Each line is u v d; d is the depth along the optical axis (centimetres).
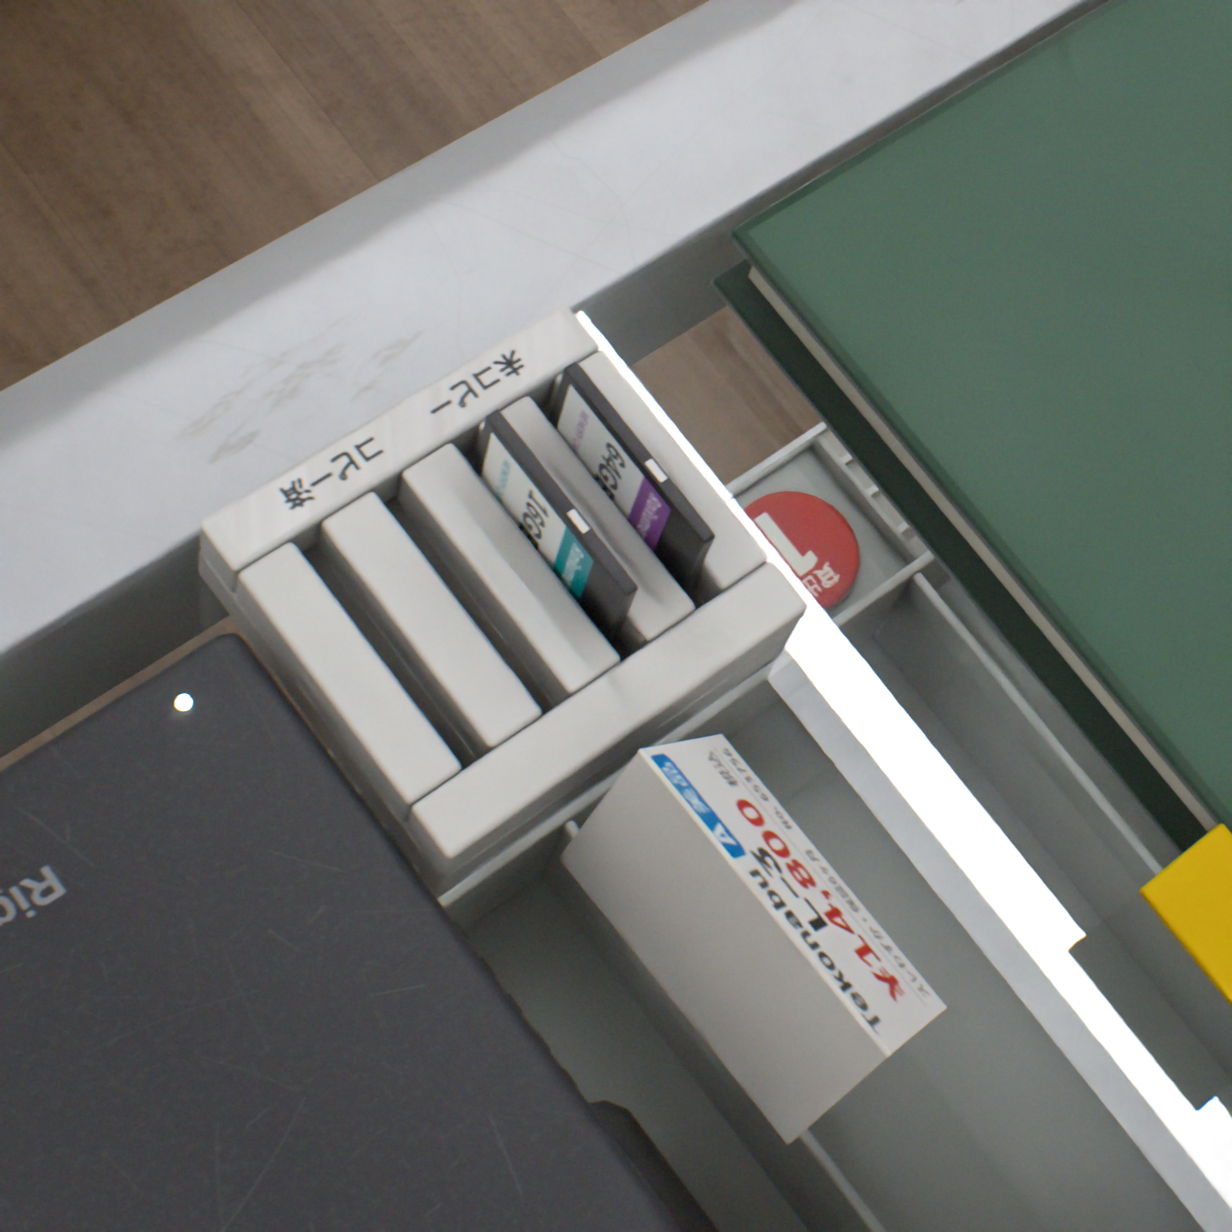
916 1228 66.5
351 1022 33.5
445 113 147.5
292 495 36.2
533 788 35.2
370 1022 33.5
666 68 43.1
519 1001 66.8
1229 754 37.8
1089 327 40.5
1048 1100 68.8
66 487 37.3
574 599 36.6
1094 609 38.3
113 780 34.2
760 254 39.8
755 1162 66.3
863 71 43.7
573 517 35.5
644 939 36.0
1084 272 41.0
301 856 34.3
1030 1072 69.0
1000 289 40.5
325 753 35.1
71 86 142.8
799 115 43.0
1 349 135.1
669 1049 67.1
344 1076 33.2
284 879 34.1
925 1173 67.2
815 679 72.6
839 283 39.8
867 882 70.3
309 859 34.3
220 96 144.7
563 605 36.4
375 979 33.8
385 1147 32.9
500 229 40.8
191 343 38.9
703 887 34.5
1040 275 40.7
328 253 40.3
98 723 34.5
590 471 37.8
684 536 36.3
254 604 35.6
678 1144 66.1
